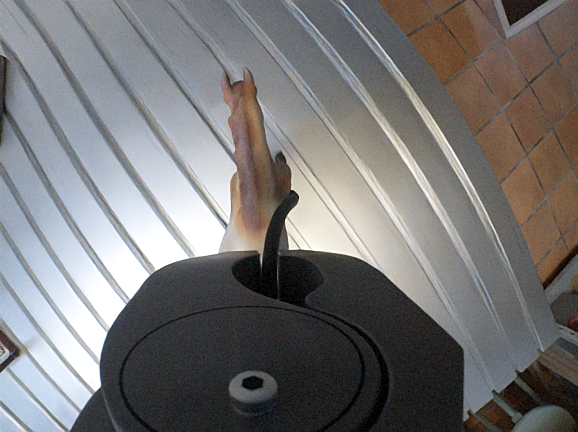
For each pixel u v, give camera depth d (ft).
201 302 0.214
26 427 1.103
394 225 1.077
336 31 0.995
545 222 4.208
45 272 1.023
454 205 1.083
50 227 1.007
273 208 0.641
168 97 0.989
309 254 0.365
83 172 1.033
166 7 0.949
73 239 1.018
